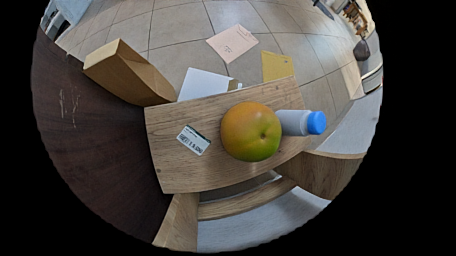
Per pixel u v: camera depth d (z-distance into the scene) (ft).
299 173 0.548
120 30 1.992
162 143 0.609
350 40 2.739
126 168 0.487
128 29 1.991
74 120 0.259
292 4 2.685
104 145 0.402
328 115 1.424
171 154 0.587
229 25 2.036
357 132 0.470
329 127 1.291
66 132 0.185
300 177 0.519
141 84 0.639
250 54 1.811
